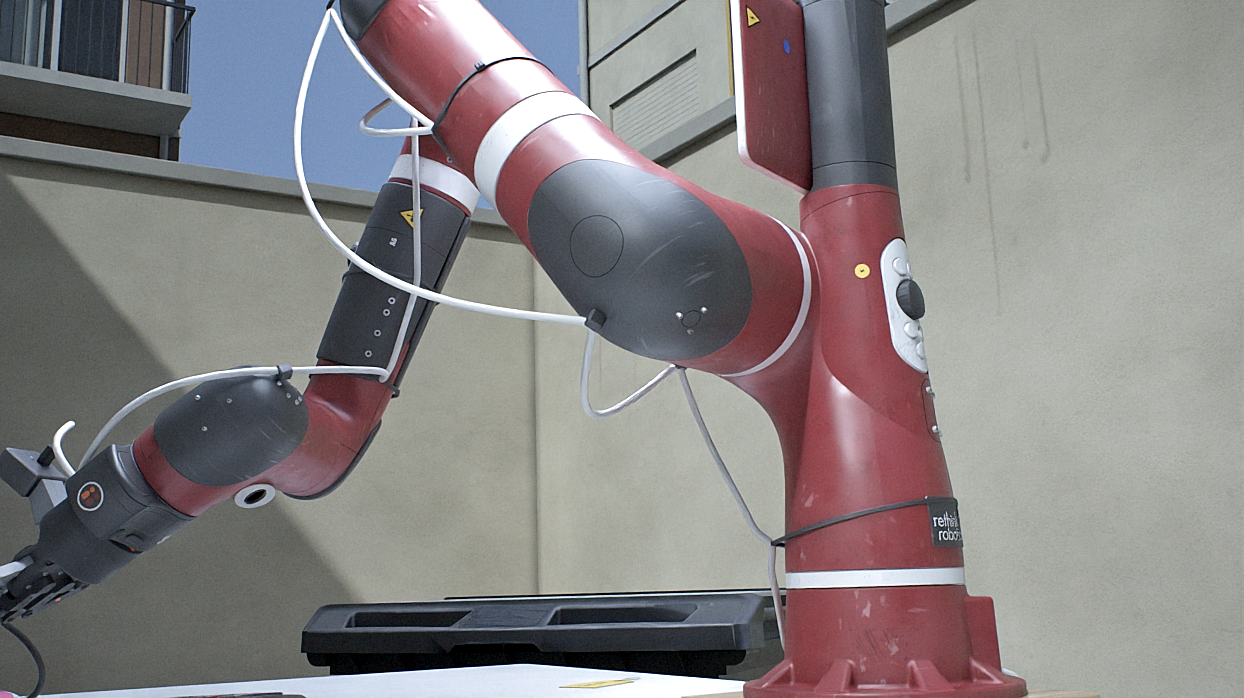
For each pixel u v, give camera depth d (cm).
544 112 90.3
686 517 365.1
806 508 92.0
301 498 112.6
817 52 99.5
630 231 83.5
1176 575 228.4
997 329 269.4
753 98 92.8
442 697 118.6
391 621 210.3
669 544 371.6
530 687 127.5
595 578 407.1
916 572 88.1
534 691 122.3
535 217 87.8
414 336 117.1
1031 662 254.8
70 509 100.5
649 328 84.6
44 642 354.1
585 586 412.3
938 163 288.5
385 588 410.6
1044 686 251.6
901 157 299.2
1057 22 262.0
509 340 452.5
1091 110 252.8
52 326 370.5
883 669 86.2
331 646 208.6
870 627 87.2
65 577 104.1
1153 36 241.6
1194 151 232.0
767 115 93.8
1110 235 246.5
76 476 98.2
